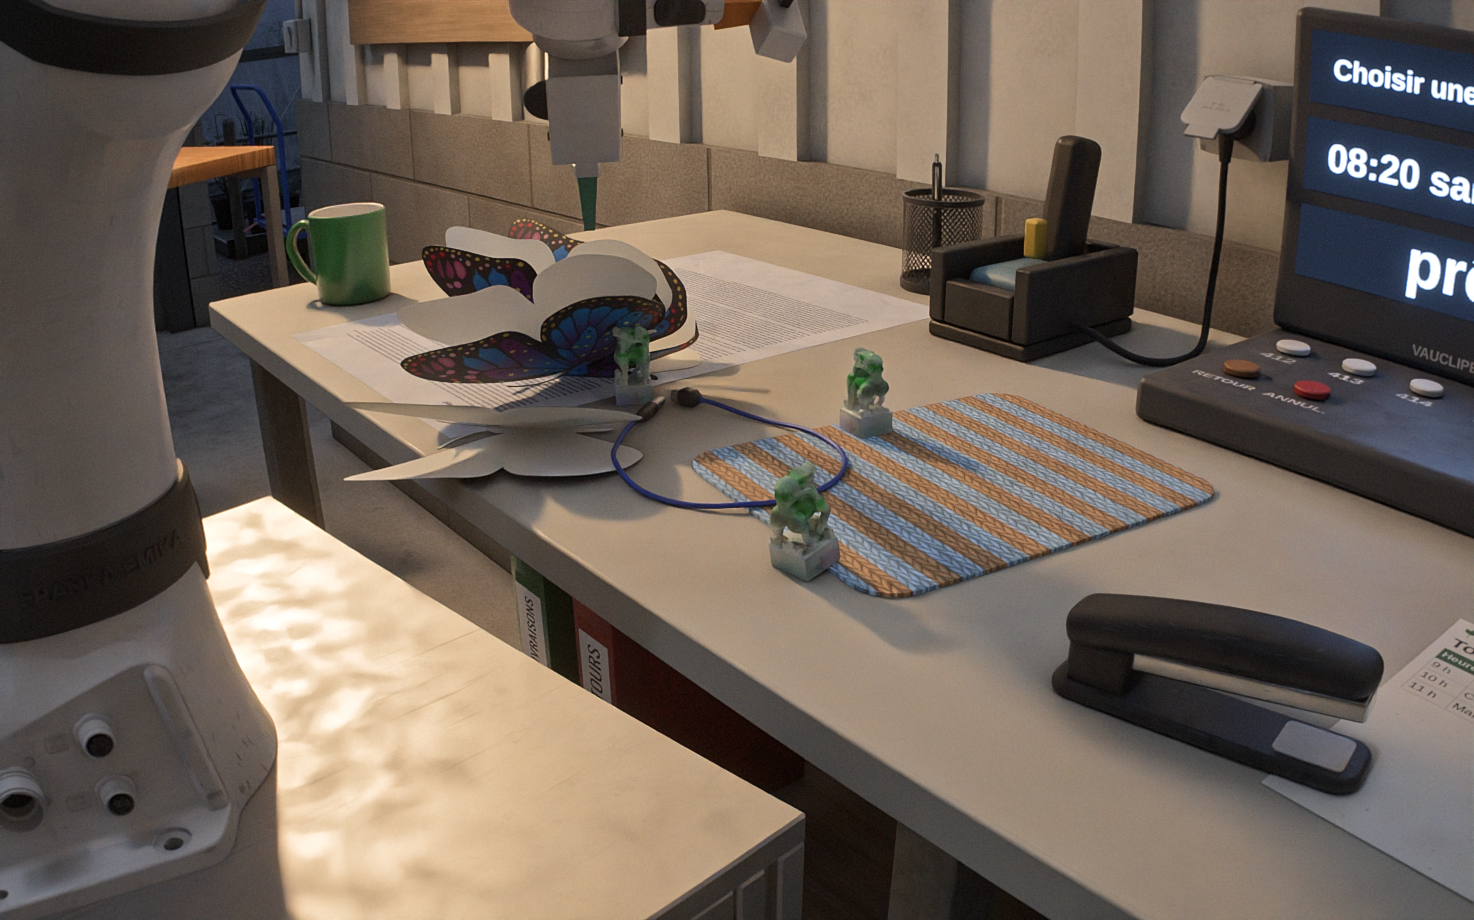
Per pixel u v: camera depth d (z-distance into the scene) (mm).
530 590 1273
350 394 906
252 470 3098
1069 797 443
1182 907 379
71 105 301
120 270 380
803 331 1039
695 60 1621
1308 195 868
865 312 1095
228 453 3218
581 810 471
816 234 1429
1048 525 665
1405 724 466
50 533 391
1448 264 782
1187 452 770
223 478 3049
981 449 773
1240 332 1051
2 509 380
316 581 656
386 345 1026
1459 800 412
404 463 767
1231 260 1038
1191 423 788
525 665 575
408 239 2522
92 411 390
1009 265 1001
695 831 458
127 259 382
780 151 1502
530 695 550
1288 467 735
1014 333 948
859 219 1423
